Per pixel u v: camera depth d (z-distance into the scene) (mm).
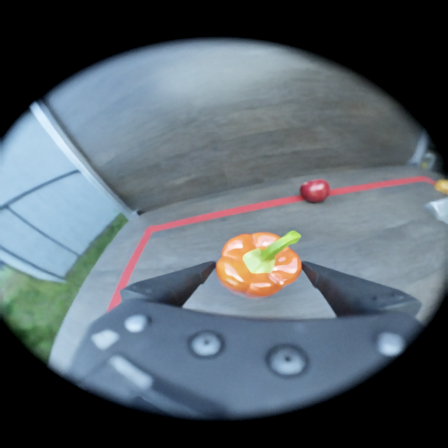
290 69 165
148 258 354
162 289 62
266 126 344
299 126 329
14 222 1104
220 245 317
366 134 292
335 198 324
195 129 359
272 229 308
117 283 304
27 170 1252
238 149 422
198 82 223
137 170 476
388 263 144
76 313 239
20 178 1150
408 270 116
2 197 892
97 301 264
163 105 280
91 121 277
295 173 490
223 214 422
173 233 419
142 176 502
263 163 464
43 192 1612
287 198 393
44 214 1645
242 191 523
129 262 364
